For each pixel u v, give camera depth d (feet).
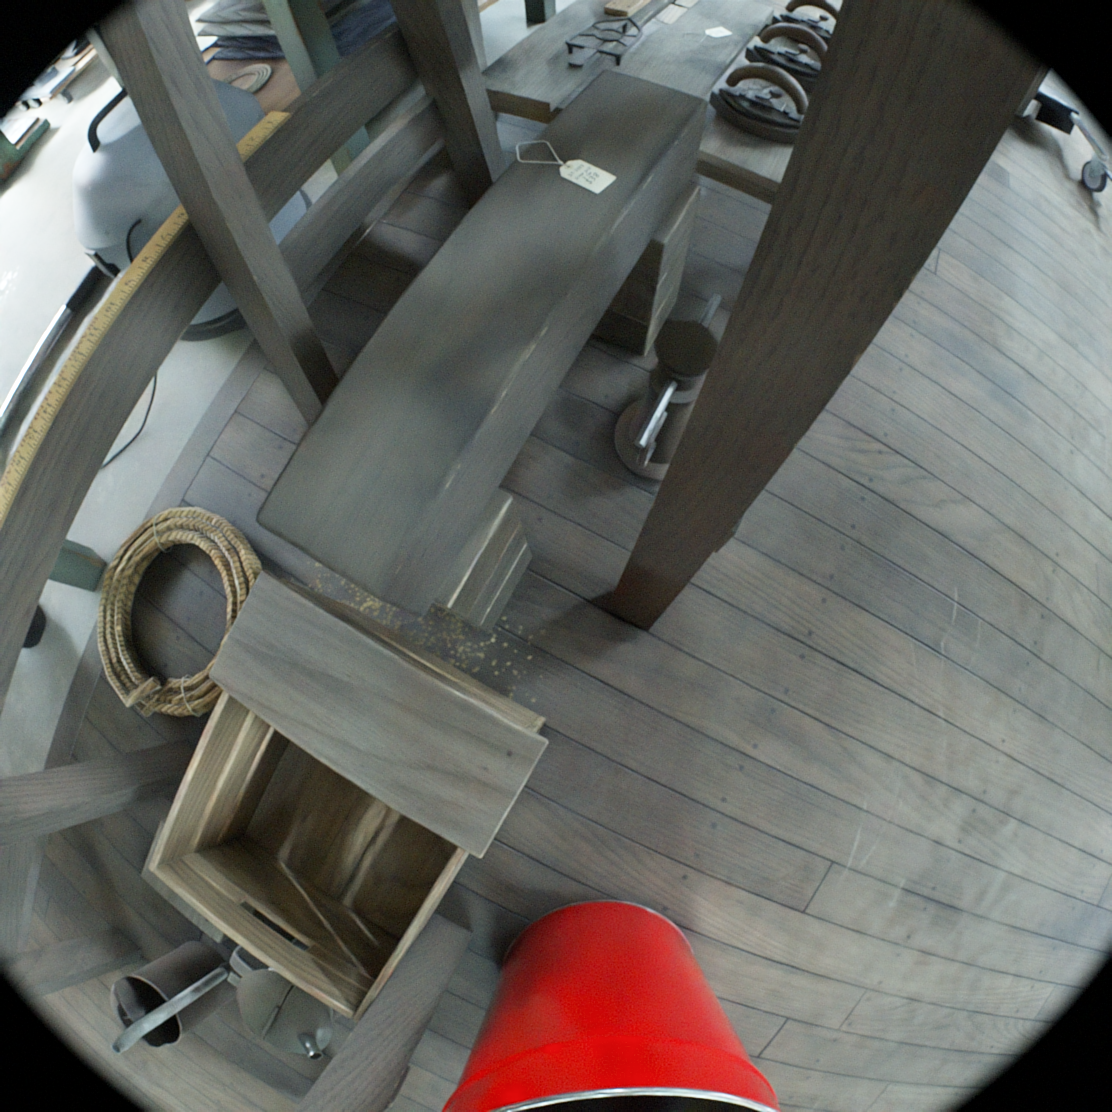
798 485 2.790
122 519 2.918
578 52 2.641
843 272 0.691
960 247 3.100
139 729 2.660
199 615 2.779
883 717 2.534
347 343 3.060
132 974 1.812
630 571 2.127
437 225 3.213
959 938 2.224
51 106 4.395
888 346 2.939
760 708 2.581
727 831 2.468
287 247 1.795
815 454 2.820
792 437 1.061
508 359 1.541
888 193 0.547
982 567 2.656
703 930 2.366
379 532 1.457
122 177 1.799
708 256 3.091
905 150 0.482
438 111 2.027
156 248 1.346
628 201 1.651
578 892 2.439
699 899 2.403
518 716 2.078
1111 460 2.742
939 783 2.439
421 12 1.443
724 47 2.644
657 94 1.775
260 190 1.576
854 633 2.628
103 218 1.915
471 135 2.140
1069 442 2.780
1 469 3.072
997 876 2.285
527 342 1.549
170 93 0.879
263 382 3.040
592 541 2.774
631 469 2.827
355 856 2.478
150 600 2.808
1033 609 2.588
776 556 2.723
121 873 2.479
